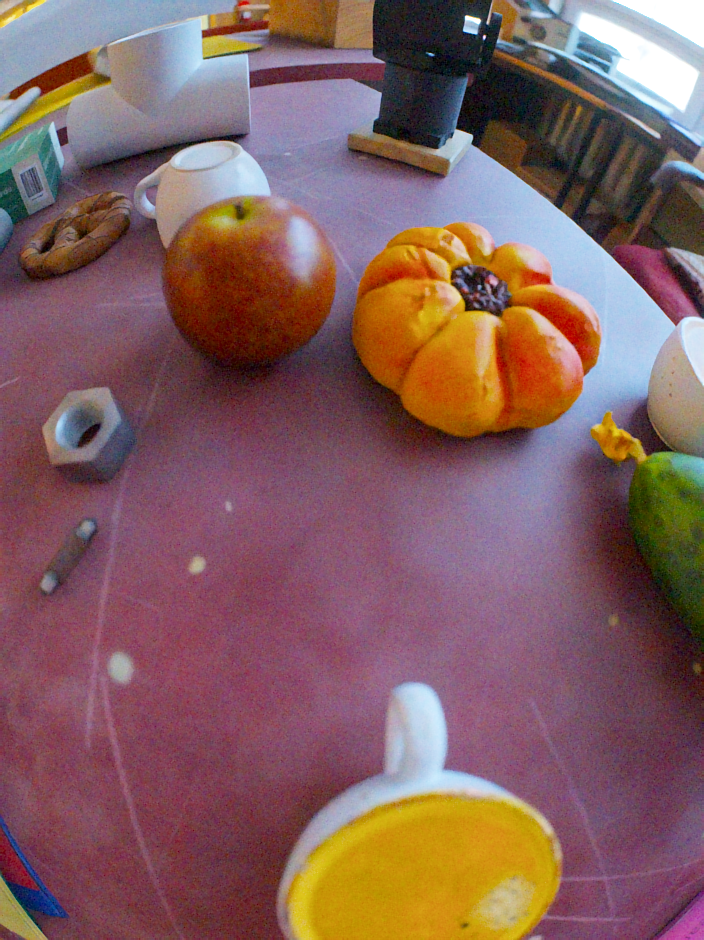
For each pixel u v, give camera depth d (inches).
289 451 5.76
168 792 3.72
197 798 3.75
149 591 4.76
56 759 3.60
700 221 52.98
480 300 5.66
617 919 2.72
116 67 6.11
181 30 5.81
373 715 4.42
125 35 10.80
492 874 2.34
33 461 5.27
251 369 6.29
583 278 8.40
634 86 44.21
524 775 4.17
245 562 5.06
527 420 5.80
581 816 3.87
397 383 5.73
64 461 4.66
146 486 5.33
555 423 6.43
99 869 2.94
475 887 2.28
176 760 3.92
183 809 3.65
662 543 4.64
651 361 7.49
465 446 6.06
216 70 7.58
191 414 5.86
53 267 6.68
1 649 4.06
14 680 3.93
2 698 3.76
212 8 11.81
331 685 4.54
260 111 11.45
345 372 6.42
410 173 9.64
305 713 4.37
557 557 5.46
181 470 5.48
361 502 5.54
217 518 5.26
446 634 4.91
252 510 5.35
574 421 6.50
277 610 4.85
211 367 6.25
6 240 7.11
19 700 3.82
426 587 5.14
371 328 5.50
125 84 6.70
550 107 63.52
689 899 2.38
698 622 4.30
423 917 2.12
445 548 5.38
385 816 2.56
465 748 4.31
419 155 9.42
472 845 2.48
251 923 2.96
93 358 6.16
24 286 6.88
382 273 5.75
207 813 3.68
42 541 4.81
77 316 6.54
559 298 5.49
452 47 6.30
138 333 6.44
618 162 58.54
